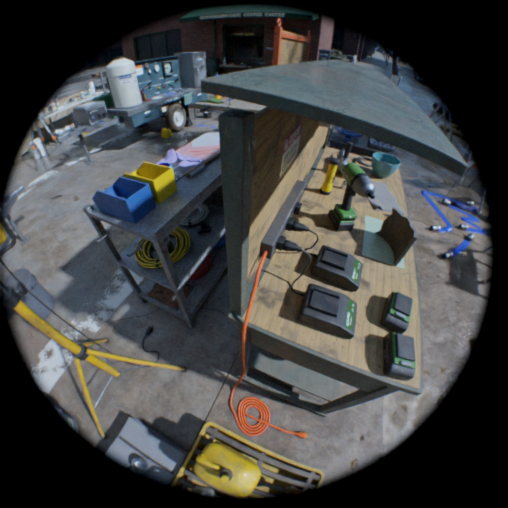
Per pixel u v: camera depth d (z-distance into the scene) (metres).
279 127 0.454
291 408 1.203
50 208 2.517
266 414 1.173
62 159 3.571
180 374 1.323
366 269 0.816
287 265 0.823
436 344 1.439
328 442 1.071
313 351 0.608
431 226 2.347
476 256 2.078
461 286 1.801
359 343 0.621
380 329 0.650
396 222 0.849
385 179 1.328
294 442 1.079
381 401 1.207
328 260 0.743
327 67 0.572
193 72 4.039
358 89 0.344
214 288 1.773
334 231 0.963
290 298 0.726
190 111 5.506
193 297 1.554
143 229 0.919
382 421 1.124
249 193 0.381
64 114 4.623
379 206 1.110
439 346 1.425
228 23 6.389
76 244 2.084
